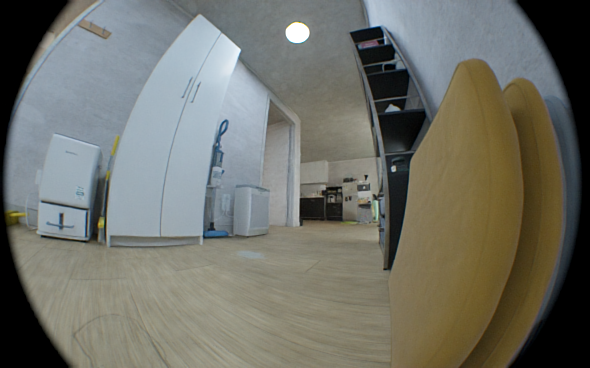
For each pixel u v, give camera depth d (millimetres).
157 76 613
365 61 855
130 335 103
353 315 275
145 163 616
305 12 1080
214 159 1360
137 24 510
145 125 602
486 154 69
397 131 780
